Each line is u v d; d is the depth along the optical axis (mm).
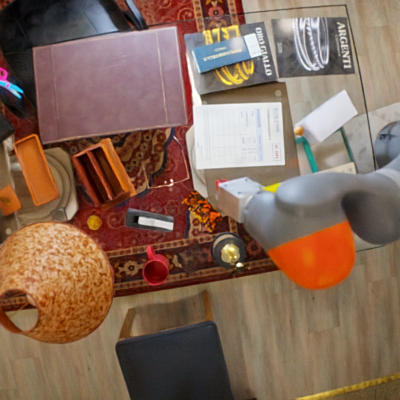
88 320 969
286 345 2114
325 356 2128
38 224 1004
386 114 1412
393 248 2113
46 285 835
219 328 2093
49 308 821
